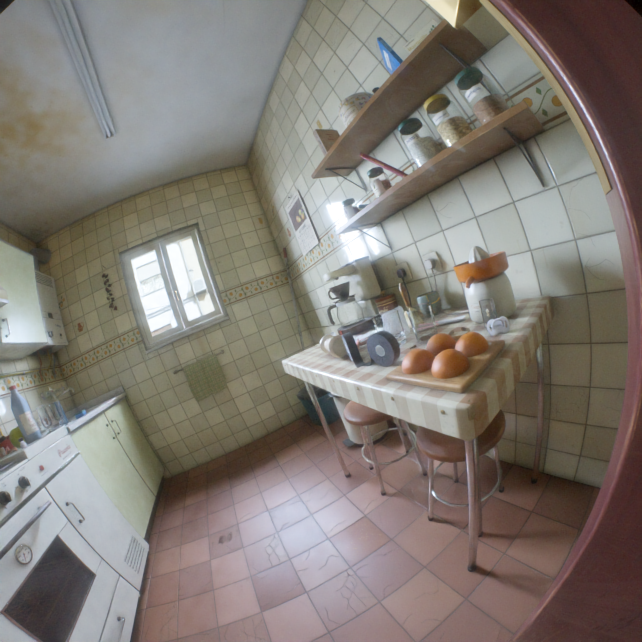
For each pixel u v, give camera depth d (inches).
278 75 40.64
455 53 11.93
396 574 21.14
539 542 14.67
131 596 16.53
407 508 32.96
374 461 38.27
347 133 26.81
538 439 22.58
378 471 38.27
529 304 20.29
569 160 11.48
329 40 24.28
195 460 71.21
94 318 59.23
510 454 30.04
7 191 22.79
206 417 74.31
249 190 83.08
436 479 36.55
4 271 23.83
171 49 21.91
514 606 9.46
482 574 15.43
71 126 24.05
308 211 59.08
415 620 13.33
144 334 68.40
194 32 20.35
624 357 12.18
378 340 22.09
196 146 58.80
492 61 11.20
